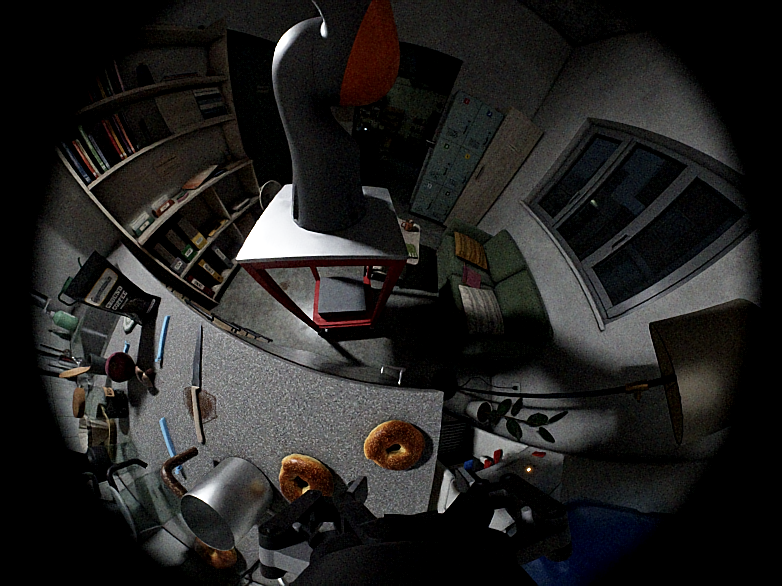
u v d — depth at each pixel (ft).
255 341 0.916
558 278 2.450
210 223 2.147
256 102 1.670
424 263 5.518
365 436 0.540
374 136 7.934
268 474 0.240
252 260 0.789
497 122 2.851
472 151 4.047
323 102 0.464
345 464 0.418
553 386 1.782
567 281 2.191
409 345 3.715
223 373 0.444
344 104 0.515
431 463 0.494
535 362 2.485
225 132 1.341
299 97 0.357
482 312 2.709
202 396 0.301
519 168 3.909
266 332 2.804
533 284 2.644
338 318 2.934
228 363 0.488
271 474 0.247
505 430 2.279
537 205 3.440
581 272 2.005
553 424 1.320
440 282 4.391
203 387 0.333
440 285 4.336
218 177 1.552
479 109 2.689
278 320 3.066
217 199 1.867
